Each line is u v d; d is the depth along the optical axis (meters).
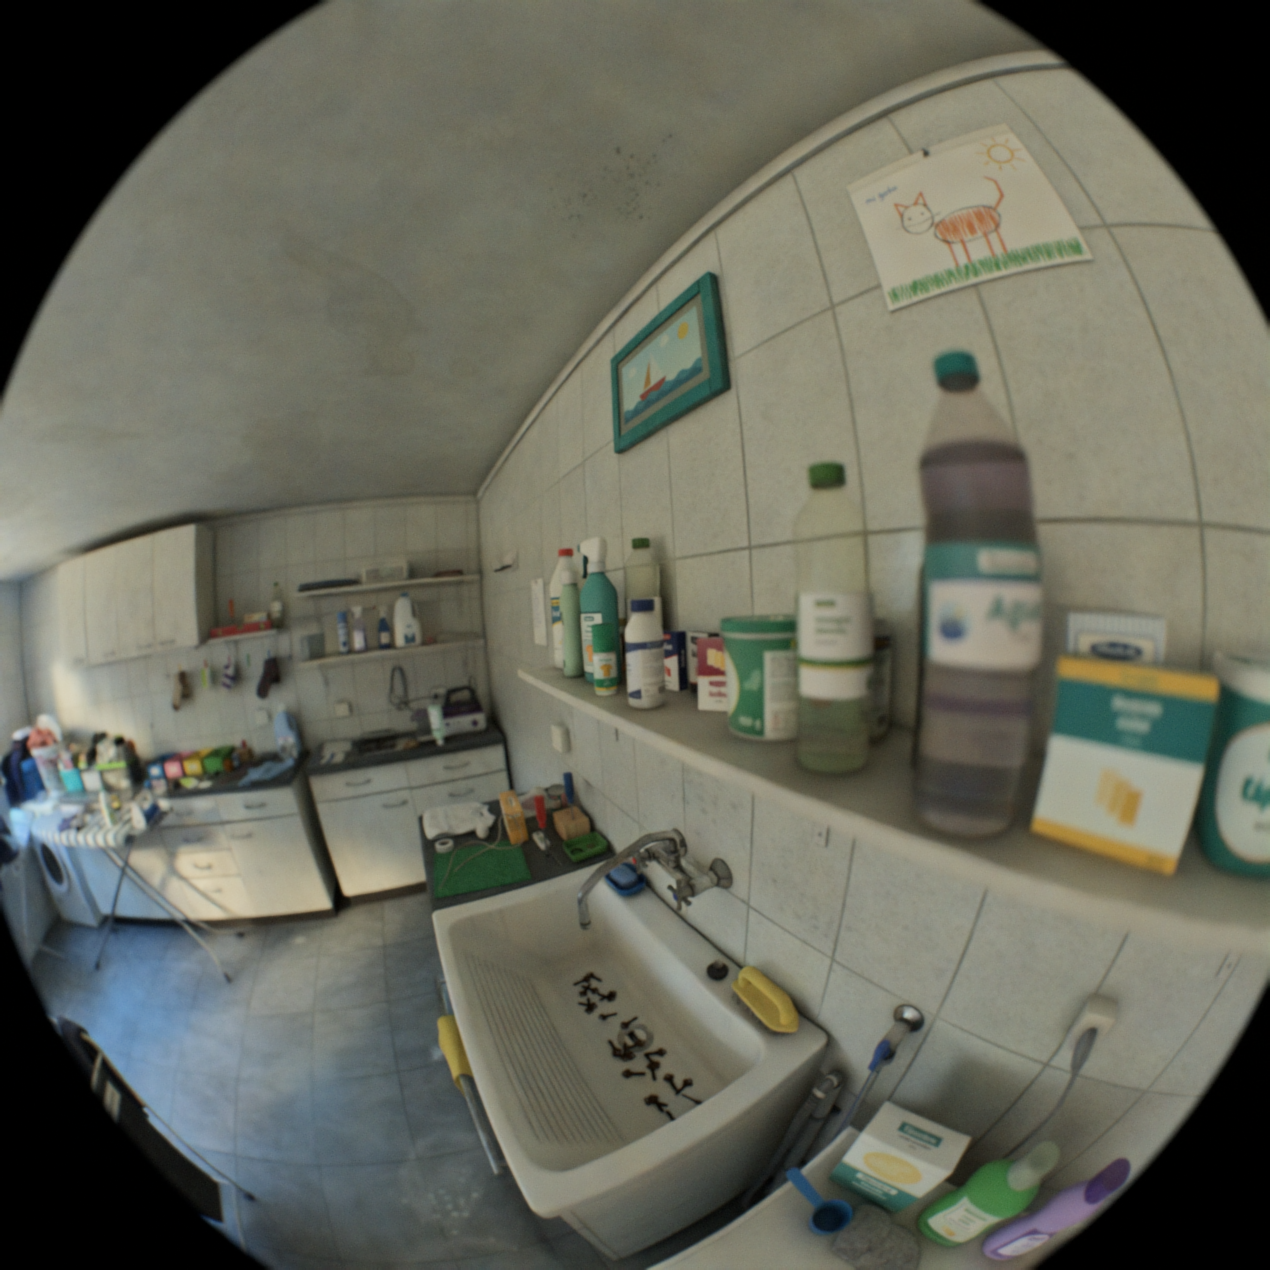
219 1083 0.431
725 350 0.602
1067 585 0.264
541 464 1.416
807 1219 0.207
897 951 0.439
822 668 0.340
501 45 0.139
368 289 0.585
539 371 1.155
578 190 0.473
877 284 0.360
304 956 1.394
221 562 1.632
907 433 0.389
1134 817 0.124
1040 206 0.138
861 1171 0.231
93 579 0.844
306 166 0.206
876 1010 0.457
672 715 0.579
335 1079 0.800
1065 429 0.232
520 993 0.811
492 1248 0.345
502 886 1.034
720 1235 0.209
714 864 0.769
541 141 0.345
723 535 0.681
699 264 0.612
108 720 1.080
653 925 0.889
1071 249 0.138
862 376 0.419
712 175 0.446
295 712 1.986
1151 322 0.099
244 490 1.381
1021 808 0.227
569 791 1.281
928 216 0.261
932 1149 0.183
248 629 1.628
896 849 0.245
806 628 0.349
